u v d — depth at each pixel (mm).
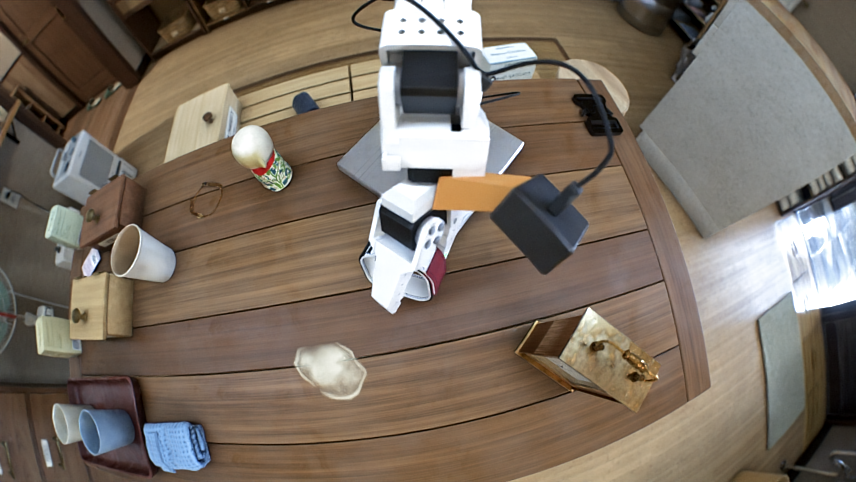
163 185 369
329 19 1501
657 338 310
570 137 385
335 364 305
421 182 185
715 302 1033
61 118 1378
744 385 913
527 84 411
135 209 338
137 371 291
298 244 342
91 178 860
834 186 703
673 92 882
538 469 273
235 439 277
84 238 284
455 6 142
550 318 319
